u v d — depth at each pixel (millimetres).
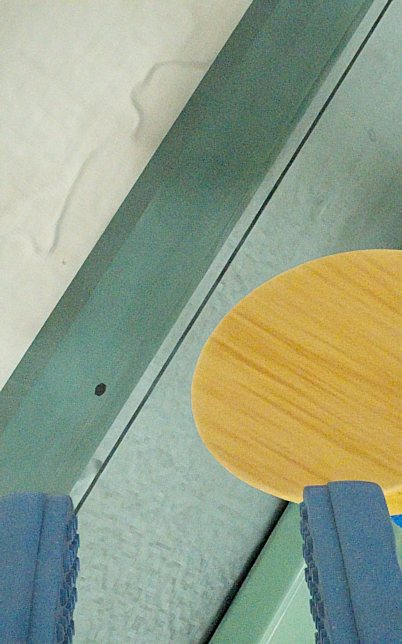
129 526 367
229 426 267
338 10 360
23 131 302
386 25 391
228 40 343
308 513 222
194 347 366
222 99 339
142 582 377
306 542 219
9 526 219
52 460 325
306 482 254
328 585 204
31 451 320
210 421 269
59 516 222
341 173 394
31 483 322
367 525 216
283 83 351
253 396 268
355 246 410
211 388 273
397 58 400
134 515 367
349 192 400
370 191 408
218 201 345
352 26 368
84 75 311
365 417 256
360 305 268
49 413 322
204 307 365
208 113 337
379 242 419
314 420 260
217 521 396
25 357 320
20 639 194
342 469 253
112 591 369
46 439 322
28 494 227
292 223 384
